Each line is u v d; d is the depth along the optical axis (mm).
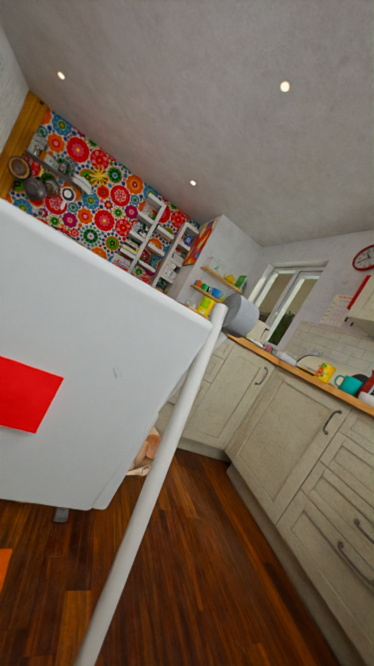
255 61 1369
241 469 1474
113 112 2463
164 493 1149
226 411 1584
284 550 1135
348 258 2166
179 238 3708
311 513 1058
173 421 352
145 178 3475
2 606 550
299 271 2807
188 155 2471
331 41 1128
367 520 902
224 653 687
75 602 621
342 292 2064
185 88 1767
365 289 1559
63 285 227
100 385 280
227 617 781
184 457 1536
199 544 985
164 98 1953
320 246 2537
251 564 1030
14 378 245
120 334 260
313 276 2616
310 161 1784
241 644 731
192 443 1633
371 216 1960
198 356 374
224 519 1200
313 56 1213
